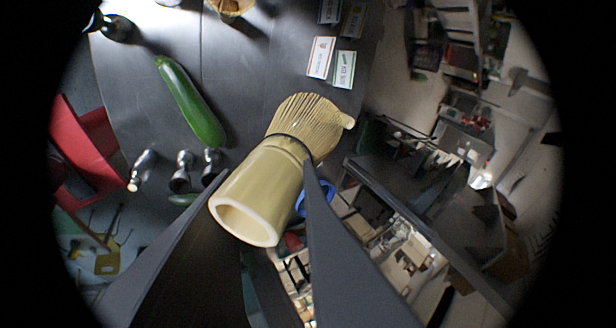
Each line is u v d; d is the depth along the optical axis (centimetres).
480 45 81.8
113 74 12.0
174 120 22.1
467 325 68.5
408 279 234.1
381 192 152.7
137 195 91.3
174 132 23.2
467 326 67.5
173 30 14.1
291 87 30.8
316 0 20.9
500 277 53.6
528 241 68.2
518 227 98.0
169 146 23.9
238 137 31.4
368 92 163.3
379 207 160.6
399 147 186.4
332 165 54.3
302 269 145.1
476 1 39.3
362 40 30.9
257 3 17.6
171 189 20.2
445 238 96.8
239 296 5.5
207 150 28.1
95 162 15.9
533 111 132.8
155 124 20.3
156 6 10.6
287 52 25.7
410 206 128.6
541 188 83.5
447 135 328.9
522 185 135.2
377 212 163.8
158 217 113.3
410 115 250.4
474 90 207.5
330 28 26.0
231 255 5.8
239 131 30.7
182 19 13.8
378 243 345.0
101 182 18.0
